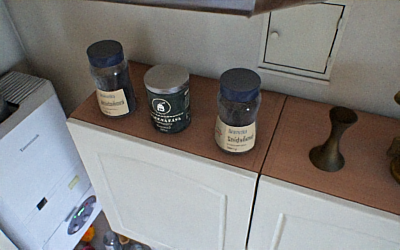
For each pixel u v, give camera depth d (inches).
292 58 31.38
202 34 33.58
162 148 29.27
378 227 24.45
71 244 53.14
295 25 29.13
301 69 31.92
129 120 31.97
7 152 36.55
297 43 30.18
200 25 32.96
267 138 29.66
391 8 25.25
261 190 27.10
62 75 47.70
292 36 29.92
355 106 32.13
